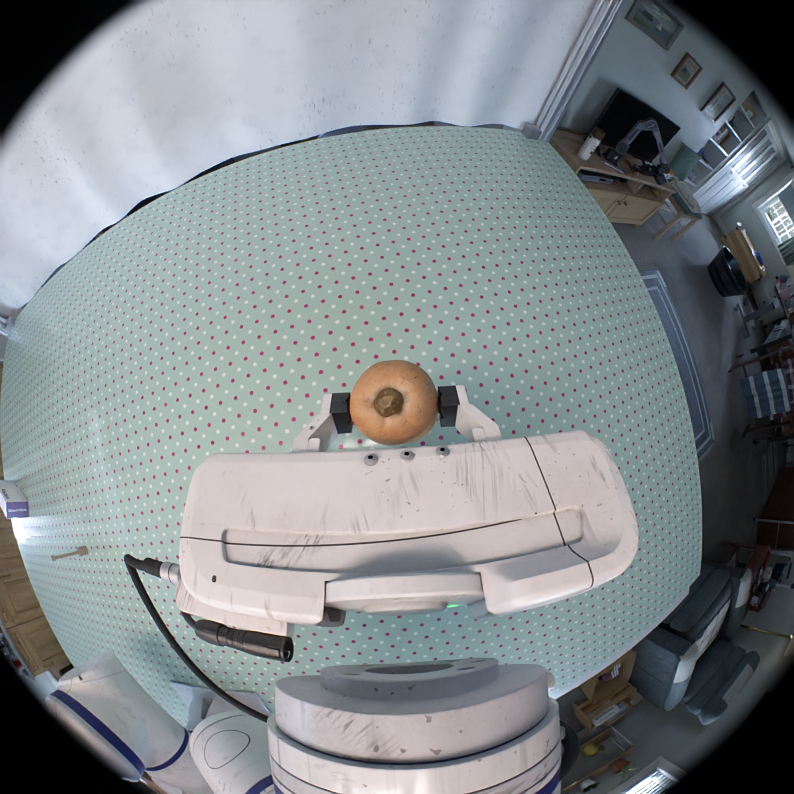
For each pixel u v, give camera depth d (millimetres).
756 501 1449
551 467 116
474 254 473
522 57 340
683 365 1527
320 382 412
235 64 245
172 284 418
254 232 448
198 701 244
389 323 436
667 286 1656
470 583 82
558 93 416
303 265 442
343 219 465
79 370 368
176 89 228
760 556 756
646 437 446
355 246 456
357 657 339
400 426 148
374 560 97
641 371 469
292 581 88
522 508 105
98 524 323
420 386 148
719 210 2008
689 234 1918
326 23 218
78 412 354
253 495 112
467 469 119
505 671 74
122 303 402
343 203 472
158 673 267
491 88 439
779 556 852
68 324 378
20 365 334
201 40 148
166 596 320
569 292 480
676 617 882
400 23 248
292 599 83
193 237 438
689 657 562
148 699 139
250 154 940
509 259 479
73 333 377
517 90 454
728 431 1508
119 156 288
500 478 115
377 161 501
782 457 1647
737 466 1469
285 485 116
